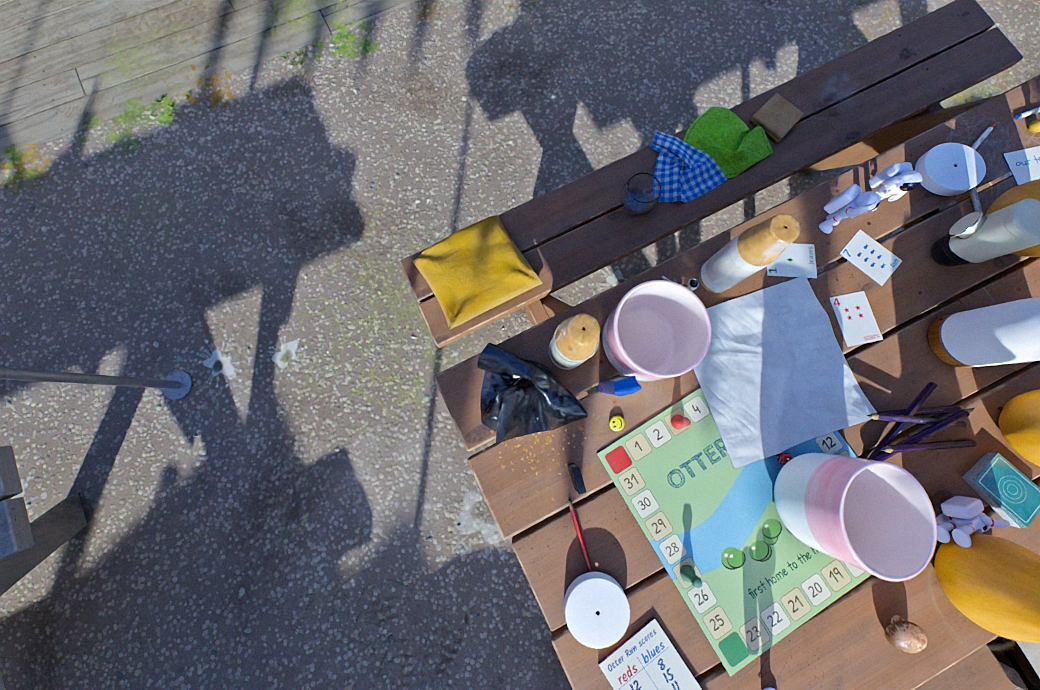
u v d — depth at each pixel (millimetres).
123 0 1753
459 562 1316
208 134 1628
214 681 1250
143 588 1300
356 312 1483
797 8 1756
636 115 1651
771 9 1756
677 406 688
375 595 1296
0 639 1272
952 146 765
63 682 1250
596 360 707
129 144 1617
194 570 1310
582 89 1675
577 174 1596
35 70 1682
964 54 1187
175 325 1471
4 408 1412
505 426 624
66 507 1306
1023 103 810
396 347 1457
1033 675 809
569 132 1634
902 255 747
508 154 1613
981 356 647
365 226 1550
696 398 691
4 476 959
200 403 1416
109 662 1261
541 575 638
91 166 1597
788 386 687
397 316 1480
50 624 1281
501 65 1697
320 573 1308
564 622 625
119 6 1747
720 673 613
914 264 743
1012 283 736
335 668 1256
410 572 1310
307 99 1660
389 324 1474
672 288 617
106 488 1360
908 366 706
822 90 1165
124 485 1362
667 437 678
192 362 1444
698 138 1117
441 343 1017
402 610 1287
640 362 697
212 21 1735
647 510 655
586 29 1735
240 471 1371
